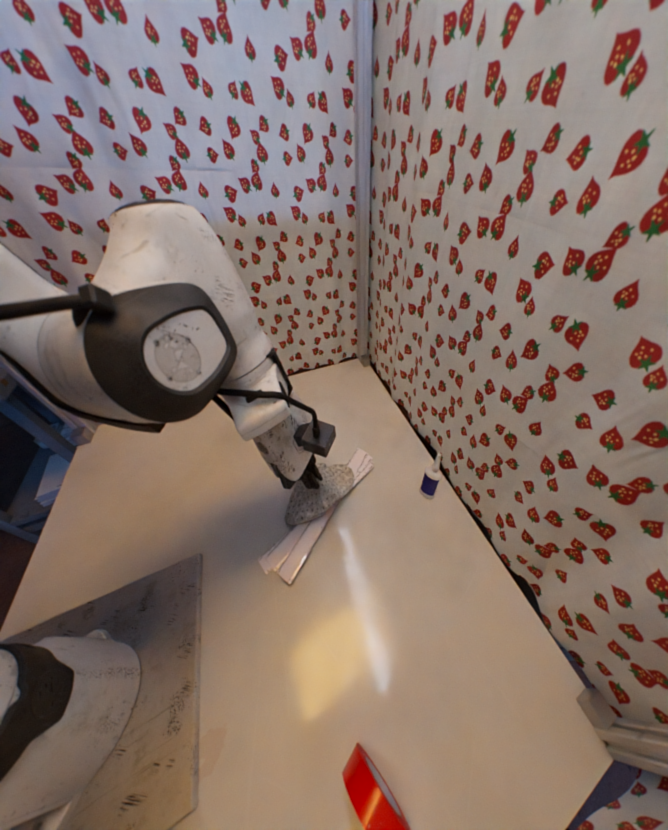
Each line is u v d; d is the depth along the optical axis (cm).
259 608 40.3
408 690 35.1
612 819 27.6
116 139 39.7
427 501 53.9
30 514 120.3
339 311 75.2
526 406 34.4
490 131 29.8
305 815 28.3
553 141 24.9
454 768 30.9
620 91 19.9
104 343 15.8
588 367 26.6
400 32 38.4
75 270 45.7
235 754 30.8
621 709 32.9
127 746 29.9
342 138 52.5
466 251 37.5
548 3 22.5
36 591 40.3
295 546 45.3
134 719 31.2
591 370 26.5
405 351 62.0
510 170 29.2
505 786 30.2
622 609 29.0
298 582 42.9
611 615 30.4
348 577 43.8
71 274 45.8
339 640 38.3
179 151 43.7
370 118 49.3
